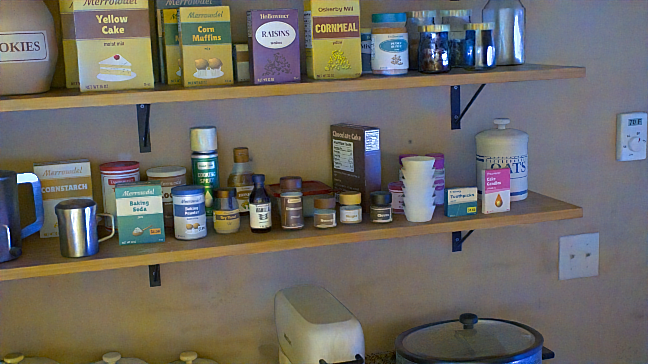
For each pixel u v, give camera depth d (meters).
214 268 2.000
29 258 1.647
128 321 1.963
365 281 2.112
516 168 1.978
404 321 2.160
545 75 1.824
